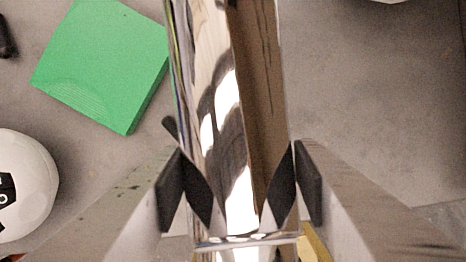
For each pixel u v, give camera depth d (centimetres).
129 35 31.1
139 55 31.1
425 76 32.8
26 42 33.5
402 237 5.5
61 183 34.1
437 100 32.9
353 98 33.0
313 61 32.9
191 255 126.4
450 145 33.0
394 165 33.3
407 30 32.6
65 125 33.8
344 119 33.2
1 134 28.2
